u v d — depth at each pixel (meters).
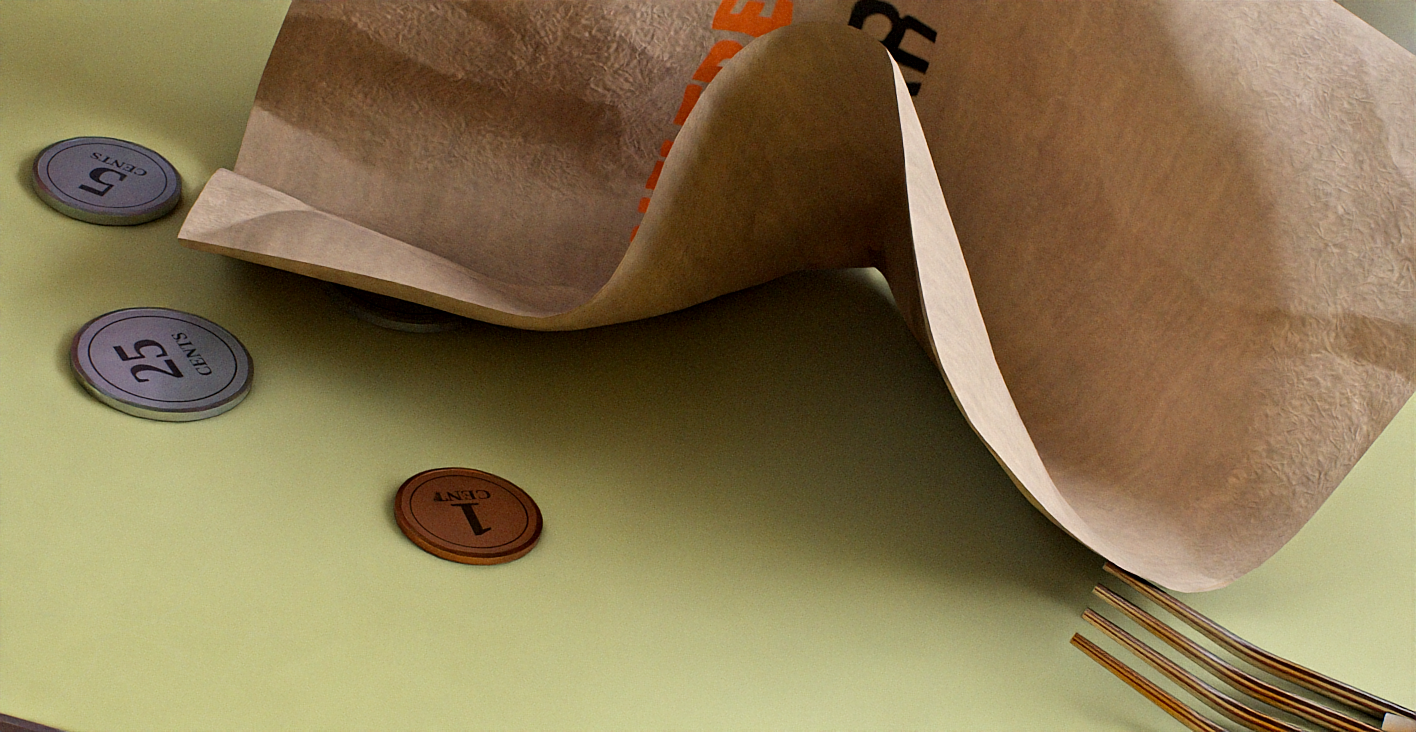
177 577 0.429
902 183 0.487
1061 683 0.449
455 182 0.508
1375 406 0.467
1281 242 0.467
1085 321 0.492
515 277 0.493
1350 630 0.473
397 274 0.460
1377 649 0.470
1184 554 0.470
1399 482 0.506
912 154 0.445
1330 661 0.466
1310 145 0.467
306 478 0.451
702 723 0.427
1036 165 0.497
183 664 0.416
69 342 0.465
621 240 0.511
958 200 0.509
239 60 0.535
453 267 0.475
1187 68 0.472
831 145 0.489
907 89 0.458
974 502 0.479
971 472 0.485
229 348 0.469
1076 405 0.490
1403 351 0.467
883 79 0.465
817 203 0.498
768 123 0.479
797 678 0.439
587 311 0.462
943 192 0.510
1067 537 0.477
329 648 0.424
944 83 0.502
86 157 0.500
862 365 0.501
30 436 0.446
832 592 0.455
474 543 0.445
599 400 0.480
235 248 0.459
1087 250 0.492
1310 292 0.466
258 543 0.438
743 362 0.495
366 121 0.507
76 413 0.452
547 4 0.489
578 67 0.497
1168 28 0.473
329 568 0.437
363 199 0.505
